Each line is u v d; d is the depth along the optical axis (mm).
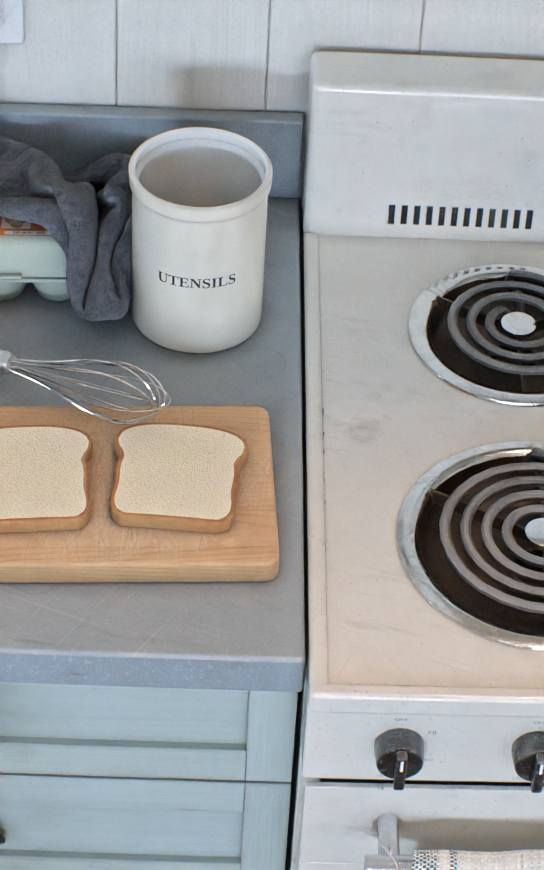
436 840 1865
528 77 2081
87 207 2020
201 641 1763
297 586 1812
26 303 2063
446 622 1795
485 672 1756
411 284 2115
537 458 1929
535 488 1944
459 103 2067
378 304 2091
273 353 2026
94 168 2120
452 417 1978
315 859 1882
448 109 2072
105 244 2012
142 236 1963
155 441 1880
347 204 2143
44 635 1760
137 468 1855
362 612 1799
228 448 1878
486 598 1857
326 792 1823
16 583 1800
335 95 2062
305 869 1891
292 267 2120
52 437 1878
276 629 1776
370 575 1830
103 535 1814
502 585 1813
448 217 2153
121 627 1770
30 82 2135
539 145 2098
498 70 2087
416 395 1998
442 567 1870
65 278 2038
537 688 1742
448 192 2134
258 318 2042
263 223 1973
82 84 2136
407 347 2047
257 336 2042
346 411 1978
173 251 1947
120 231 2041
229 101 2150
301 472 1913
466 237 2169
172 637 1765
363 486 1908
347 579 1826
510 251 2161
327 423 1965
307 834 1859
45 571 1792
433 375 2019
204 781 1912
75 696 1850
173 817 1955
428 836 1862
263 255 2002
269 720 1857
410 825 1852
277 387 1991
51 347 2019
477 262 2145
